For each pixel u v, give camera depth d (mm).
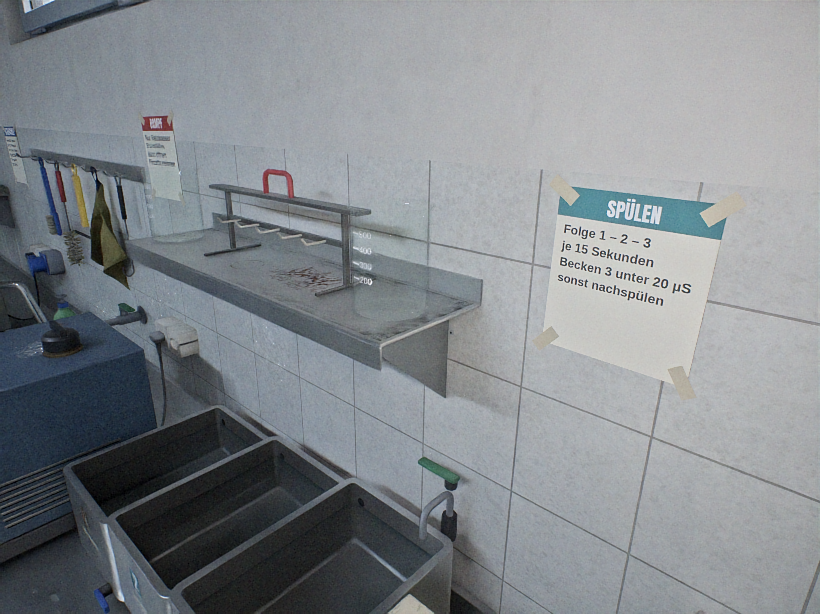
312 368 919
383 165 684
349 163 727
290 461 938
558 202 531
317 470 880
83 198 1453
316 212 804
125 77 1147
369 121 682
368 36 648
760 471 463
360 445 876
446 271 650
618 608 602
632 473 548
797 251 407
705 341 468
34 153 1749
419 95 617
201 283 748
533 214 554
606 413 552
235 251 852
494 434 667
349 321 567
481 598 761
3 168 2132
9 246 2426
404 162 658
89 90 1306
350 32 667
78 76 1333
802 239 403
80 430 948
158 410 1407
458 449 718
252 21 797
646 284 490
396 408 788
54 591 871
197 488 860
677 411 500
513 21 517
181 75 981
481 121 569
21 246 2255
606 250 508
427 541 722
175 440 1047
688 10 417
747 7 391
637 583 577
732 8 397
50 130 1595
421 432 762
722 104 416
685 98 433
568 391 577
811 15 368
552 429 604
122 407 995
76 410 935
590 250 519
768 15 384
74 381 921
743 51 399
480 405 671
